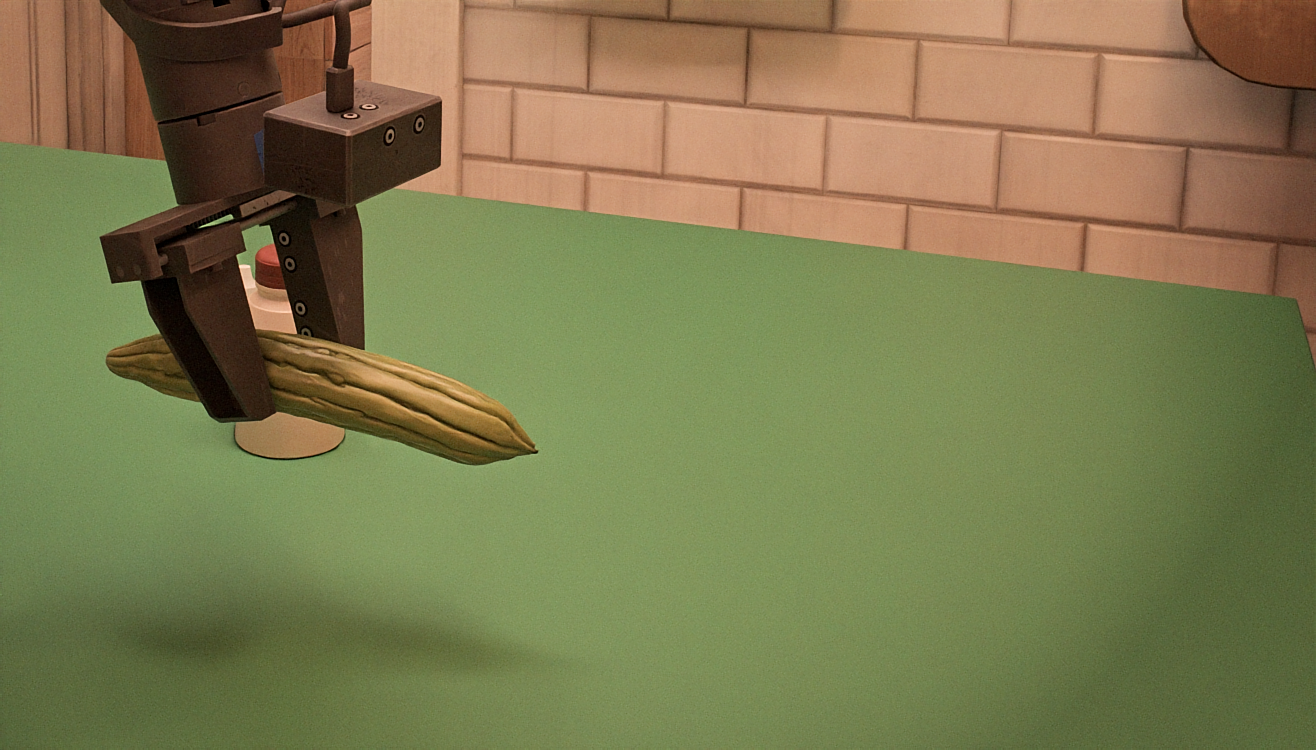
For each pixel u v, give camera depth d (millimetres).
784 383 1086
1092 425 1033
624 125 1688
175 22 742
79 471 948
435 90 1723
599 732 718
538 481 944
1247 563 873
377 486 935
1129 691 758
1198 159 1527
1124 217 1555
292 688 746
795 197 1646
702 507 917
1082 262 1573
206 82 748
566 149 1711
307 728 717
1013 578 851
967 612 819
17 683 748
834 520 906
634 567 853
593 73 1689
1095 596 837
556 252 1335
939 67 1583
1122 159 1547
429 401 764
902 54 1592
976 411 1049
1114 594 839
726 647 783
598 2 1675
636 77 1676
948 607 823
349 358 776
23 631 788
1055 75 1553
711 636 792
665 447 990
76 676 753
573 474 953
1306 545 894
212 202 747
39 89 3632
